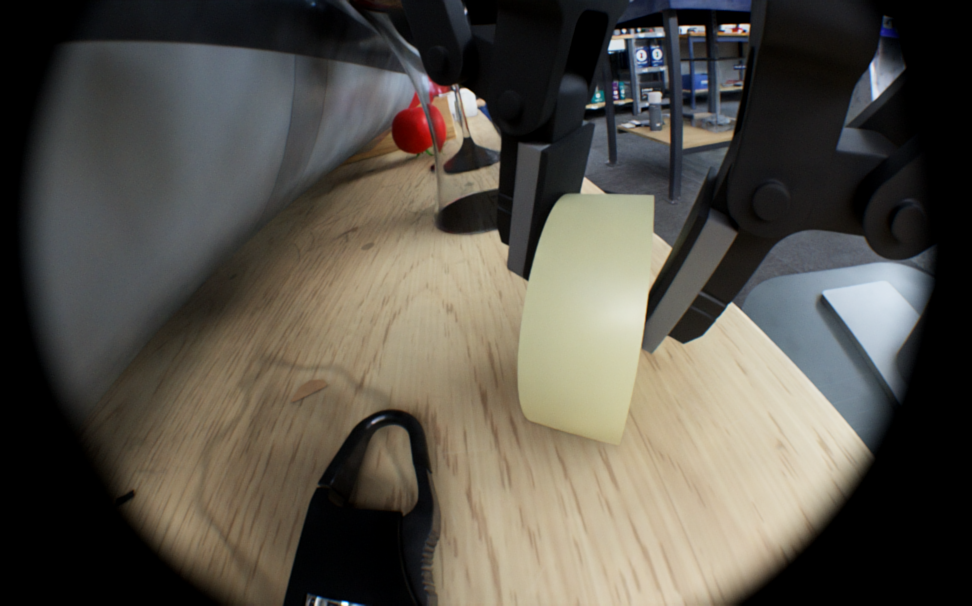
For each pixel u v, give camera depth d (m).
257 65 0.100
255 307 0.151
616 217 0.052
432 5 0.052
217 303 0.162
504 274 0.137
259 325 0.135
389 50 0.317
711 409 0.061
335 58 0.180
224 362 0.112
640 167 1.692
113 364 0.061
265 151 0.126
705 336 0.081
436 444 0.072
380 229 0.213
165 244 0.075
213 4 0.065
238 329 0.134
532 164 0.057
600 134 2.561
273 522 0.052
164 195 0.068
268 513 0.054
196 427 0.079
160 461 0.064
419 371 0.097
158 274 0.075
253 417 0.084
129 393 0.093
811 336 0.264
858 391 0.178
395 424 0.071
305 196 0.363
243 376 0.103
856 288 0.275
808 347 0.255
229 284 0.183
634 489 0.051
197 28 0.063
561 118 0.056
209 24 0.067
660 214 1.183
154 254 0.070
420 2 0.054
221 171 0.096
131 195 0.055
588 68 0.058
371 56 0.259
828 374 0.214
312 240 0.222
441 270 0.150
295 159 0.168
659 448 0.057
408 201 0.253
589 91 0.061
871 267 0.296
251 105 0.103
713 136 1.210
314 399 0.091
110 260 0.051
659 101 1.360
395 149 0.497
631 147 2.068
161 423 0.079
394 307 0.131
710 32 1.408
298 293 0.156
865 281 0.283
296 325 0.130
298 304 0.146
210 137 0.084
